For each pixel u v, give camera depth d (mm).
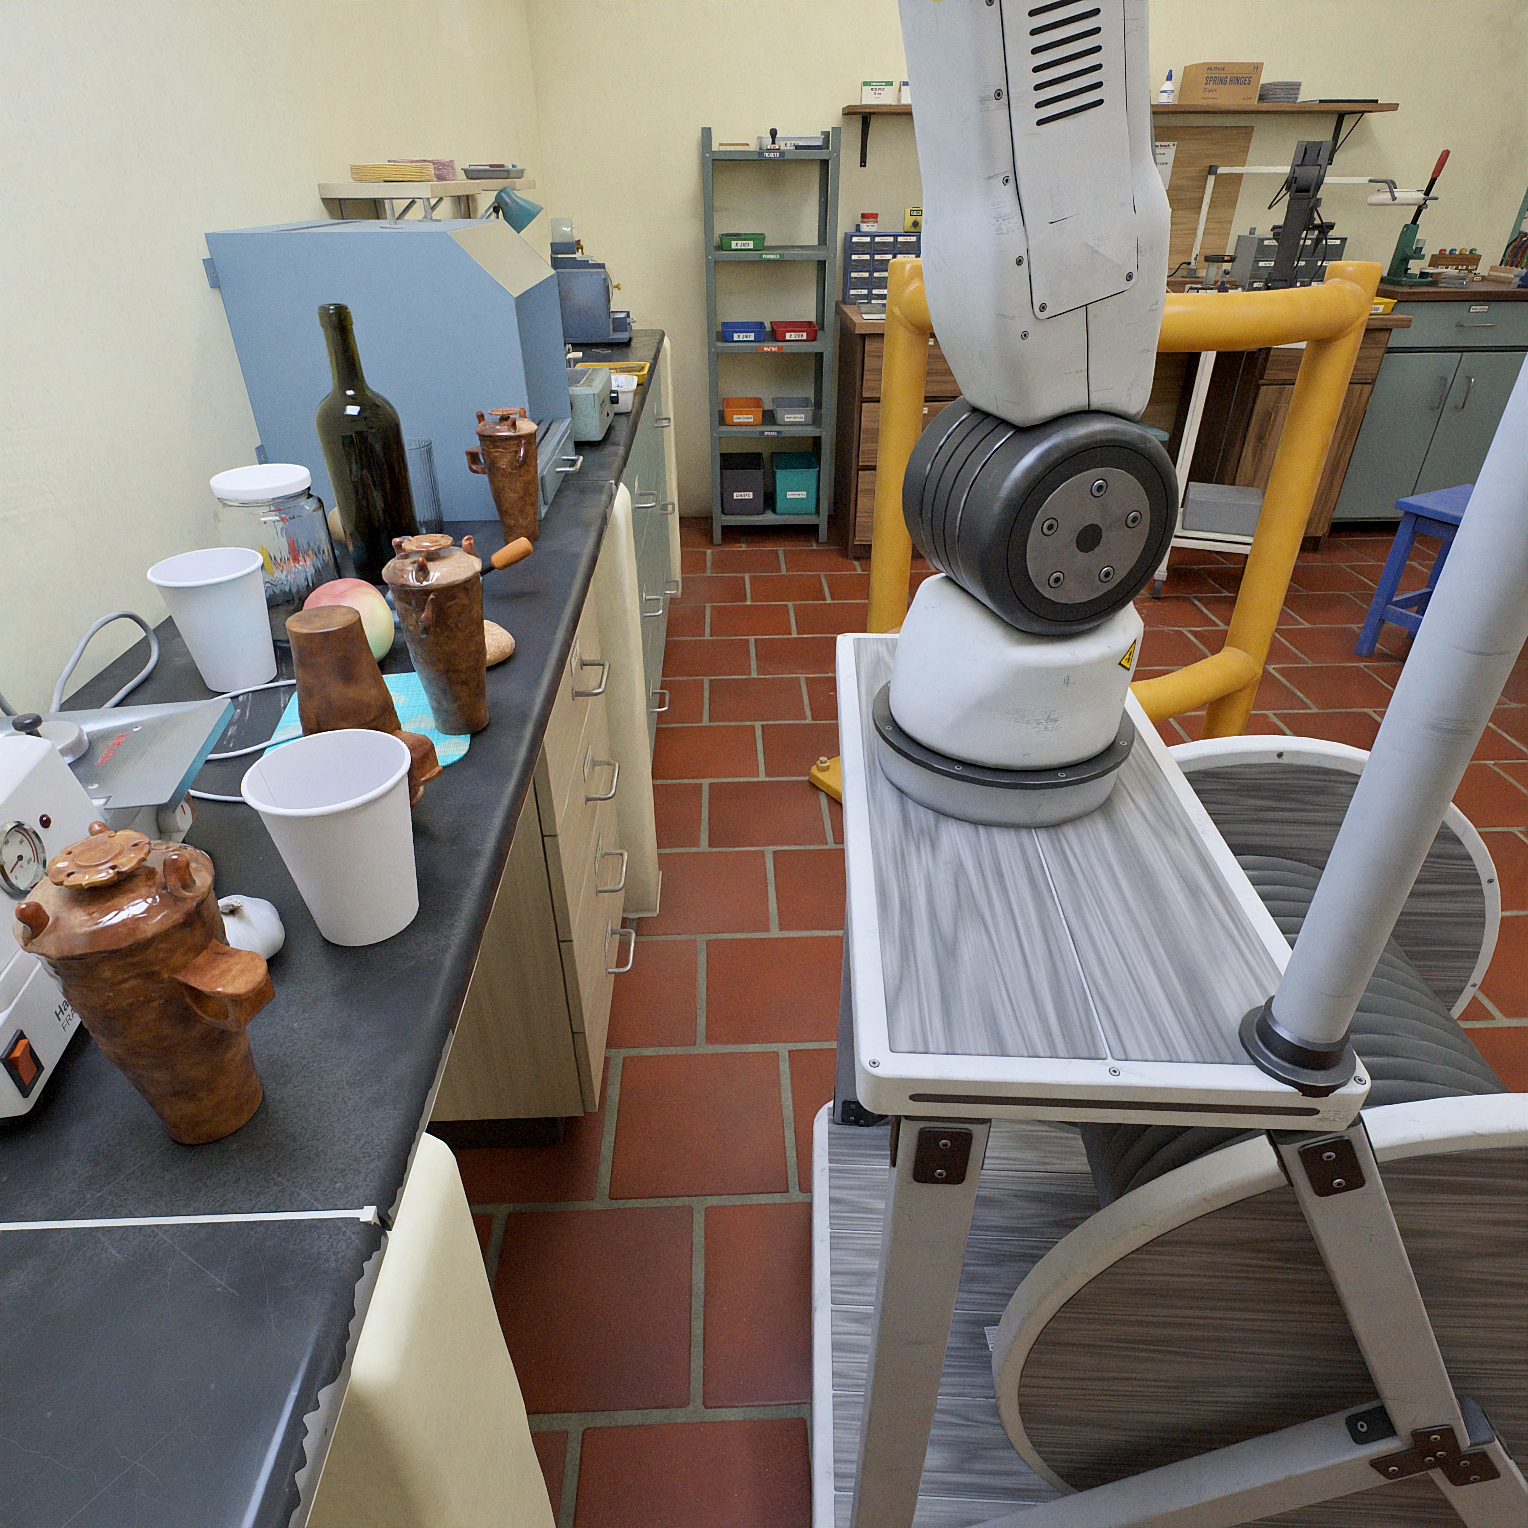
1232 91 3075
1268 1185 558
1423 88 3233
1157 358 3629
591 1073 1301
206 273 1095
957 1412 946
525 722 809
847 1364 984
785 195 3326
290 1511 338
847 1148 1202
